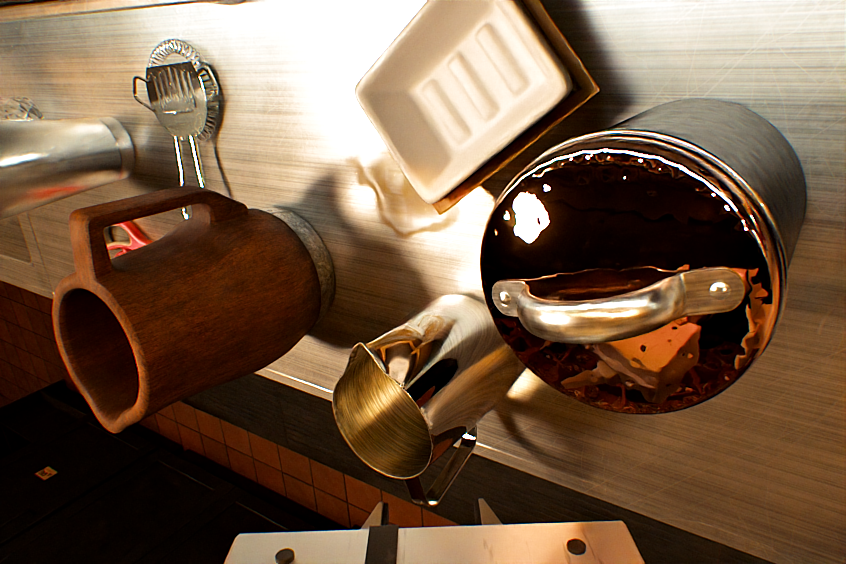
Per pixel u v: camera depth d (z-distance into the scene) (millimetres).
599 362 228
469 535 201
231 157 521
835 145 284
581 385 240
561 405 425
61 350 425
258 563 191
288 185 495
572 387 244
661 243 200
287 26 436
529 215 225
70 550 1945
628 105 328
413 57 347
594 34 324
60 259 772
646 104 323
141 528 2020
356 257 482
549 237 221
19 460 2383
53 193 540
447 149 373
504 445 468
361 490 1946
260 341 438
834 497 344
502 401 453
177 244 425
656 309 190
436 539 200
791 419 341
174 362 387
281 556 192
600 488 433
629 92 325
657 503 410
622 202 203
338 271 499
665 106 286
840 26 267
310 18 422
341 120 440
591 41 326
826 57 274
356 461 1896
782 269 201
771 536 373
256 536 204
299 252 466
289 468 2137
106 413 425
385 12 389
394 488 1842
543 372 250
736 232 190
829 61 274
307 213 495
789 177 256
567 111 311
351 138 441
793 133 291
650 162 197
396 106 369
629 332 191
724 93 301
